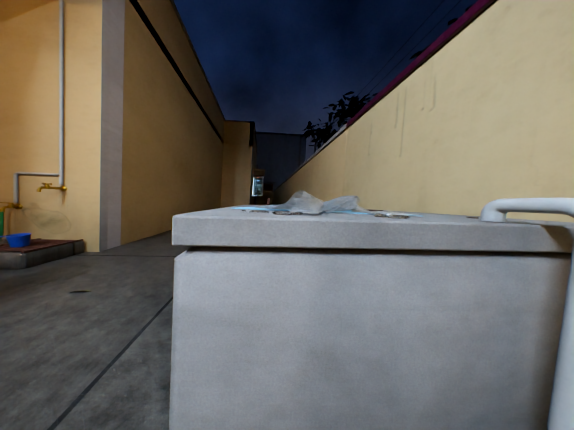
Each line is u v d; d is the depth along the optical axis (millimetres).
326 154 2123
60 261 1282
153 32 2084
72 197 1500
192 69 3205
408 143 922
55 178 1484
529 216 493
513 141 533
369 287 285
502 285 300
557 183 449
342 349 288
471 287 297
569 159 434
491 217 338
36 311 724
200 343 272
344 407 293
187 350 272
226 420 282
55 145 1471
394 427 301
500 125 565
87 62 1453
